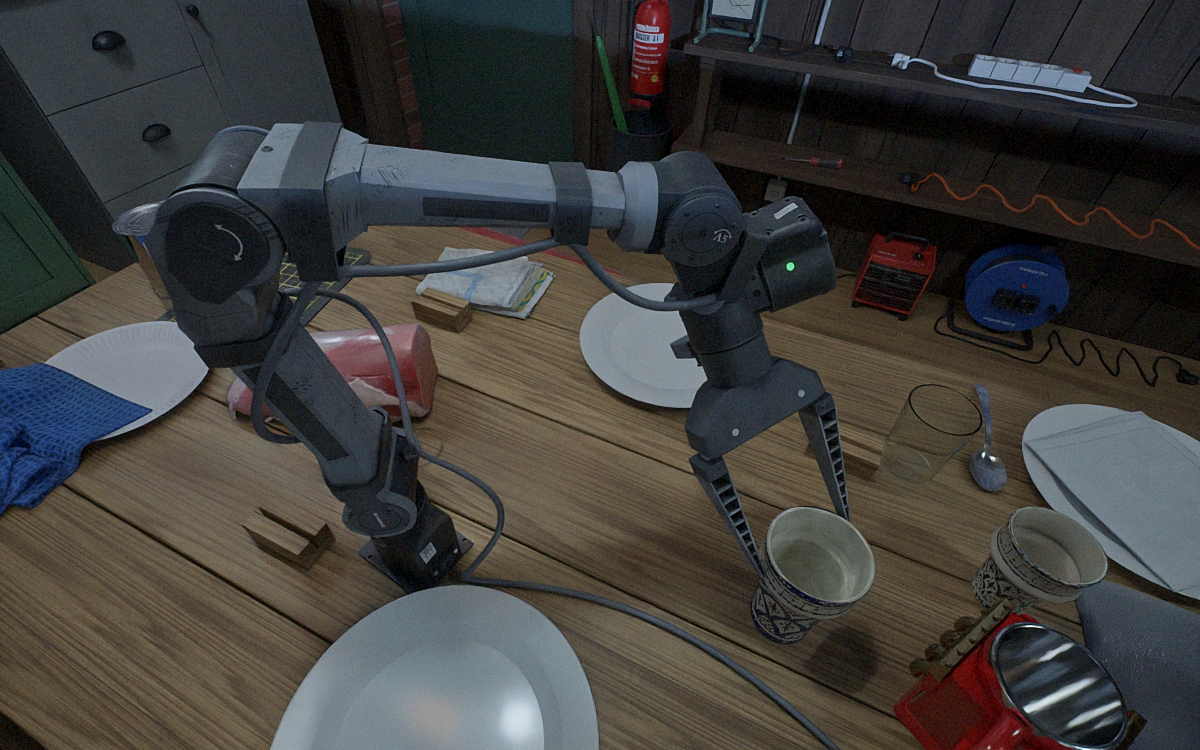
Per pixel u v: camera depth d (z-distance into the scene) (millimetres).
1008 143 1817
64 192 1950
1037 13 1596
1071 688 452
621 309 886
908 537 634
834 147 2048
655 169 359
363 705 498
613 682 522
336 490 457
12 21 1552
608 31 2129
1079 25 1575
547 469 687
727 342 410
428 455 522
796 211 381
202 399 754
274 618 556
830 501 665
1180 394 1863
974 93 1571
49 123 1701
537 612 544
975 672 442
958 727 454
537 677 513
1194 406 1826
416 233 1055
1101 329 2051
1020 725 408
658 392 760
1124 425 726
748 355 415
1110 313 2005
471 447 708
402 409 531
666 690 518
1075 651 441
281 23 2248
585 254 351
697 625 564
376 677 514
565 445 714
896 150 1967
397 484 498
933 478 691
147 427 719
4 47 1554
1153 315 1951
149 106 1916
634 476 683
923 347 1999
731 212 346
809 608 458
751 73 2009
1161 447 702
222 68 2099
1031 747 407
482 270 929
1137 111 1478
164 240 291
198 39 1987
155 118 1943
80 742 480
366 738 480
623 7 2053
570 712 488
